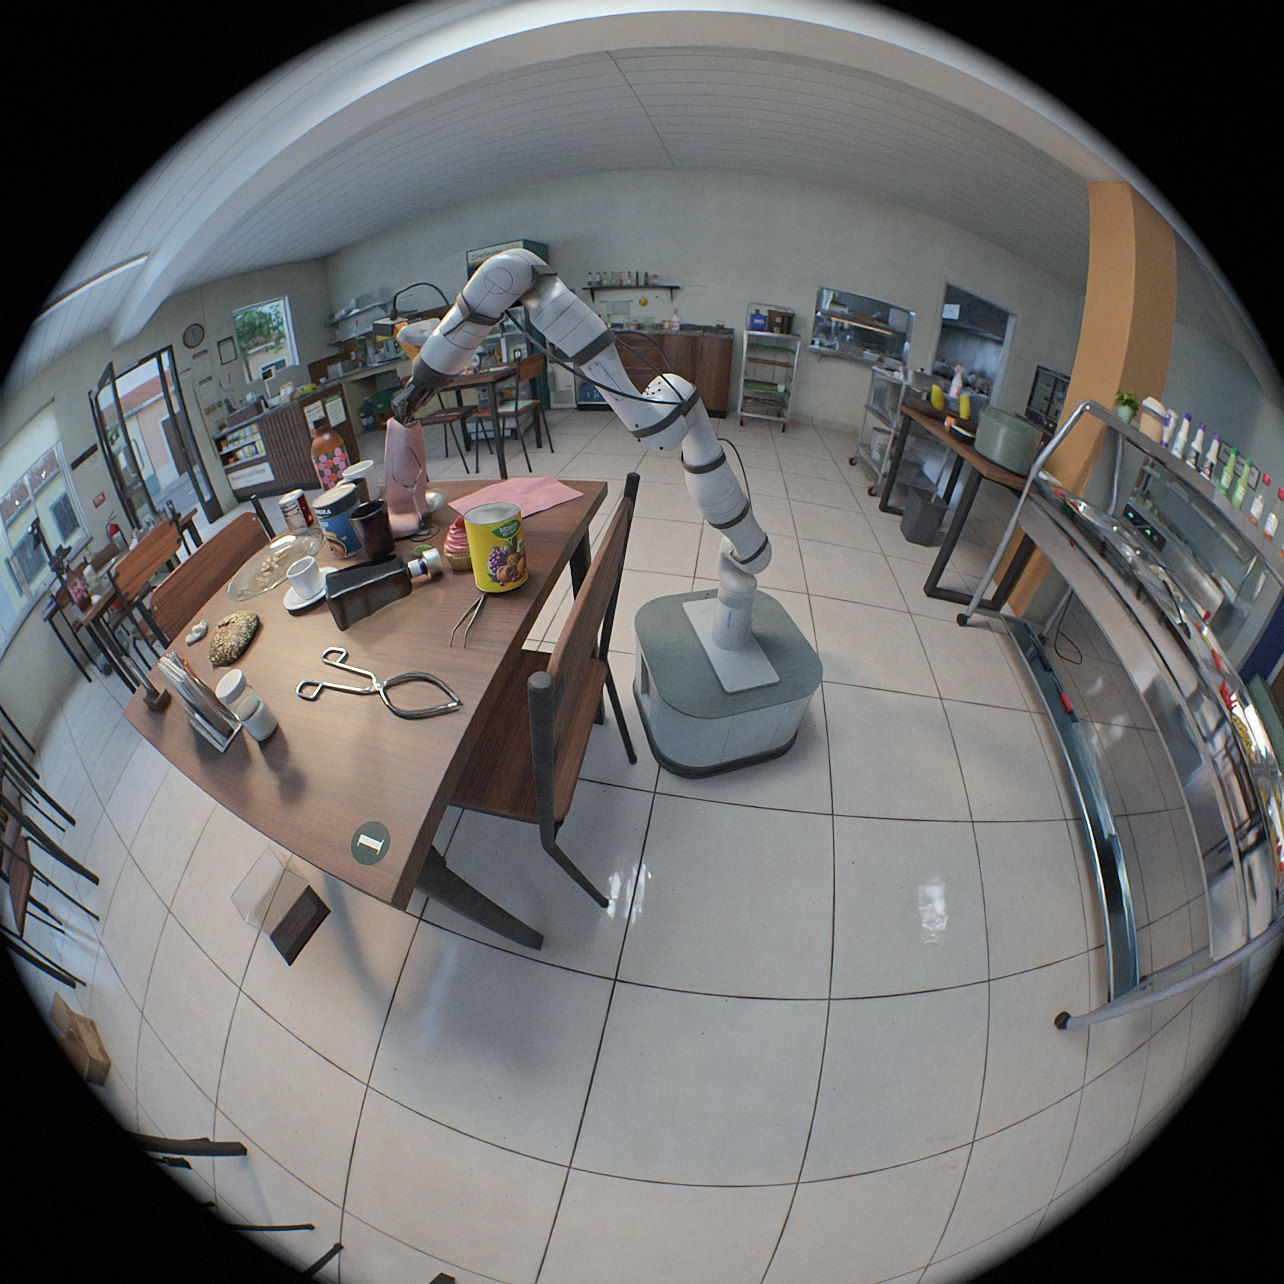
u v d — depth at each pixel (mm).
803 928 880
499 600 546
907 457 2416
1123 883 652
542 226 2813
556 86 719
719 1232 300
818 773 1192
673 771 1181
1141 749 1103
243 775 338
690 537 2111
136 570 823
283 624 521
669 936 883
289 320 2865
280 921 767
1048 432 2512
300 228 1573
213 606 569
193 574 618
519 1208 342
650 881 982
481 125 1035
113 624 1048
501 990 769
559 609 1704
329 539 616
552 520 700
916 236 2134
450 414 2601
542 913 915
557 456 3001
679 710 987
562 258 3105
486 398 3056
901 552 2124
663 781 1184
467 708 422
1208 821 267
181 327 1439
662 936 883
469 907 492
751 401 3542
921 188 1395
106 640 754
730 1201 375
